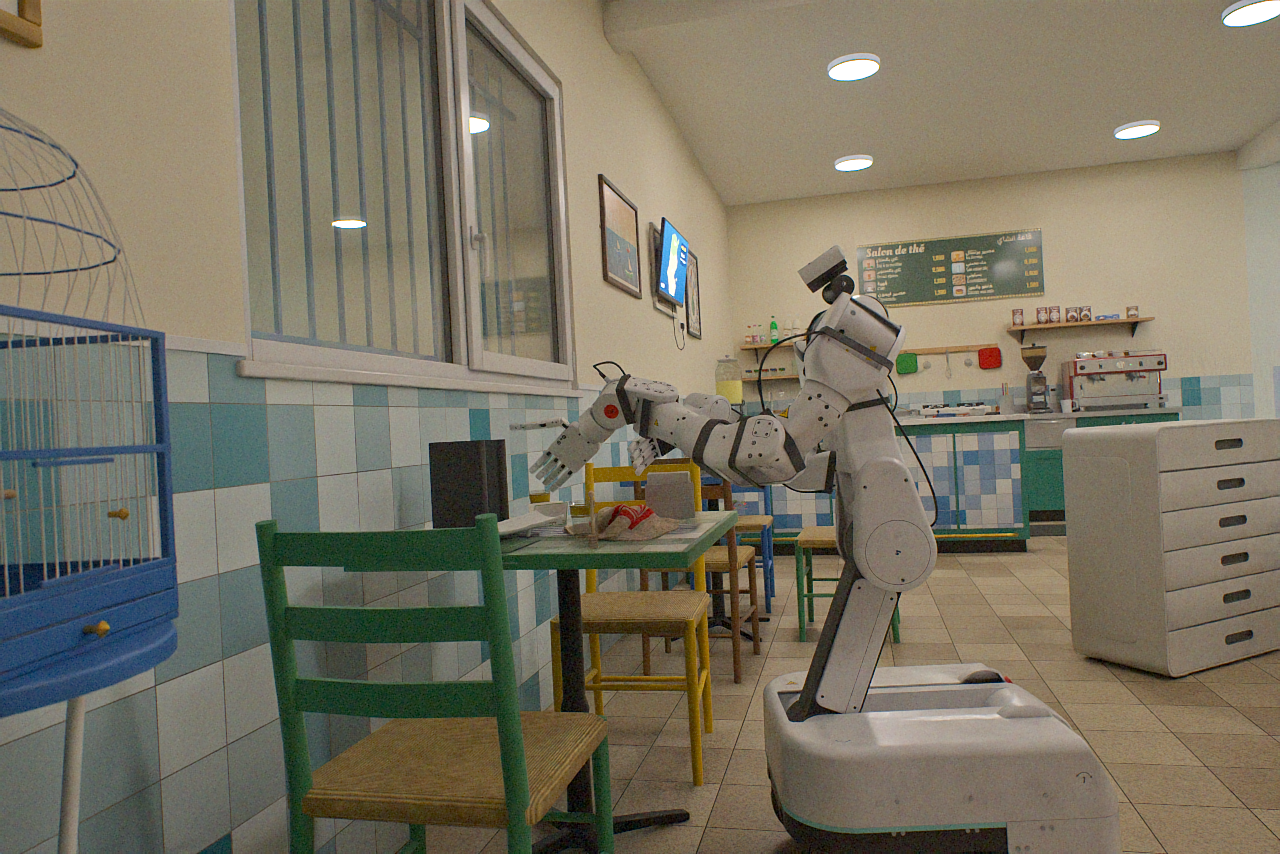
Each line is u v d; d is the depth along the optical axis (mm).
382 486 2057
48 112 1237
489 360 2711
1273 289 7304
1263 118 6546
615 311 4197
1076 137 6777
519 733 1209
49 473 1210
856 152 6872
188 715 1435
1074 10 4586
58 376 1232
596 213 3960
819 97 5648
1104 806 1525
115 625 787
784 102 5705
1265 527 3233
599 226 3990
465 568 1669
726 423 1648
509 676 1194
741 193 7933
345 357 1978
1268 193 7305
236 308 1597
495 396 2735
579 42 3834
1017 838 1526
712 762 2477
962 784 1529
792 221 8225
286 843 1657
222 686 1514
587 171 3854
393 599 2080
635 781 2372
